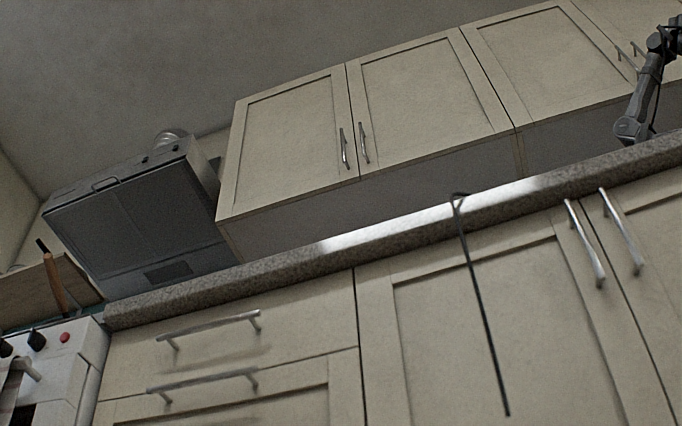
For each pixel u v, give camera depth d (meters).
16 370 0.964
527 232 0.907
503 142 1.550
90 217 1.884
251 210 1.685
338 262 0.995
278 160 1.833
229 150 1.977
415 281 0.936
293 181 1.723
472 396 0.750
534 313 0.805
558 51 1.721
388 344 0.857
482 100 1.660
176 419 0.903
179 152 1.778
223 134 2.795
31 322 2.266
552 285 0.826
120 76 2.624
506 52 1.820
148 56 2.566
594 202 0.894
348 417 0.790
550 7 1.930
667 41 1.253
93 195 1.823
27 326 2.269
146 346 1.041
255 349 0.944
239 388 0.897
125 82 2.646
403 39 2.556
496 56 1.823
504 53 1.820
